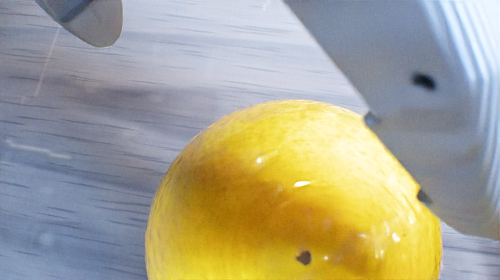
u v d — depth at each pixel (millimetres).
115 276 142
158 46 171
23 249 143
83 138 157
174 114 162
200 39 173
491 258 149
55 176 152
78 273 141
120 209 149
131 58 169
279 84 168
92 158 155
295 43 174
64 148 156
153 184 153
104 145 157
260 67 170
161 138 158
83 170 153
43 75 165
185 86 166
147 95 164
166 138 159
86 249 144
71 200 149
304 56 172
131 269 143
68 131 158
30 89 163
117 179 153
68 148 156
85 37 83
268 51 172
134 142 158
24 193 149
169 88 165
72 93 163
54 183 151
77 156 155
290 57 172
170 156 156
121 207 150
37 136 157
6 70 165
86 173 153
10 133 156
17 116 159
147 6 177
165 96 164
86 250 144
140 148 157
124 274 142
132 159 155
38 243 144
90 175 153
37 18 173
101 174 153
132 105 162
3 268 140
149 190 152
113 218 148
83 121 159
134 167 155
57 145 156
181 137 159
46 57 168
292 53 172
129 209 150
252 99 165
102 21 84
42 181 151
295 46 173
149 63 168
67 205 149
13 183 150
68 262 142
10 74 165
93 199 150
